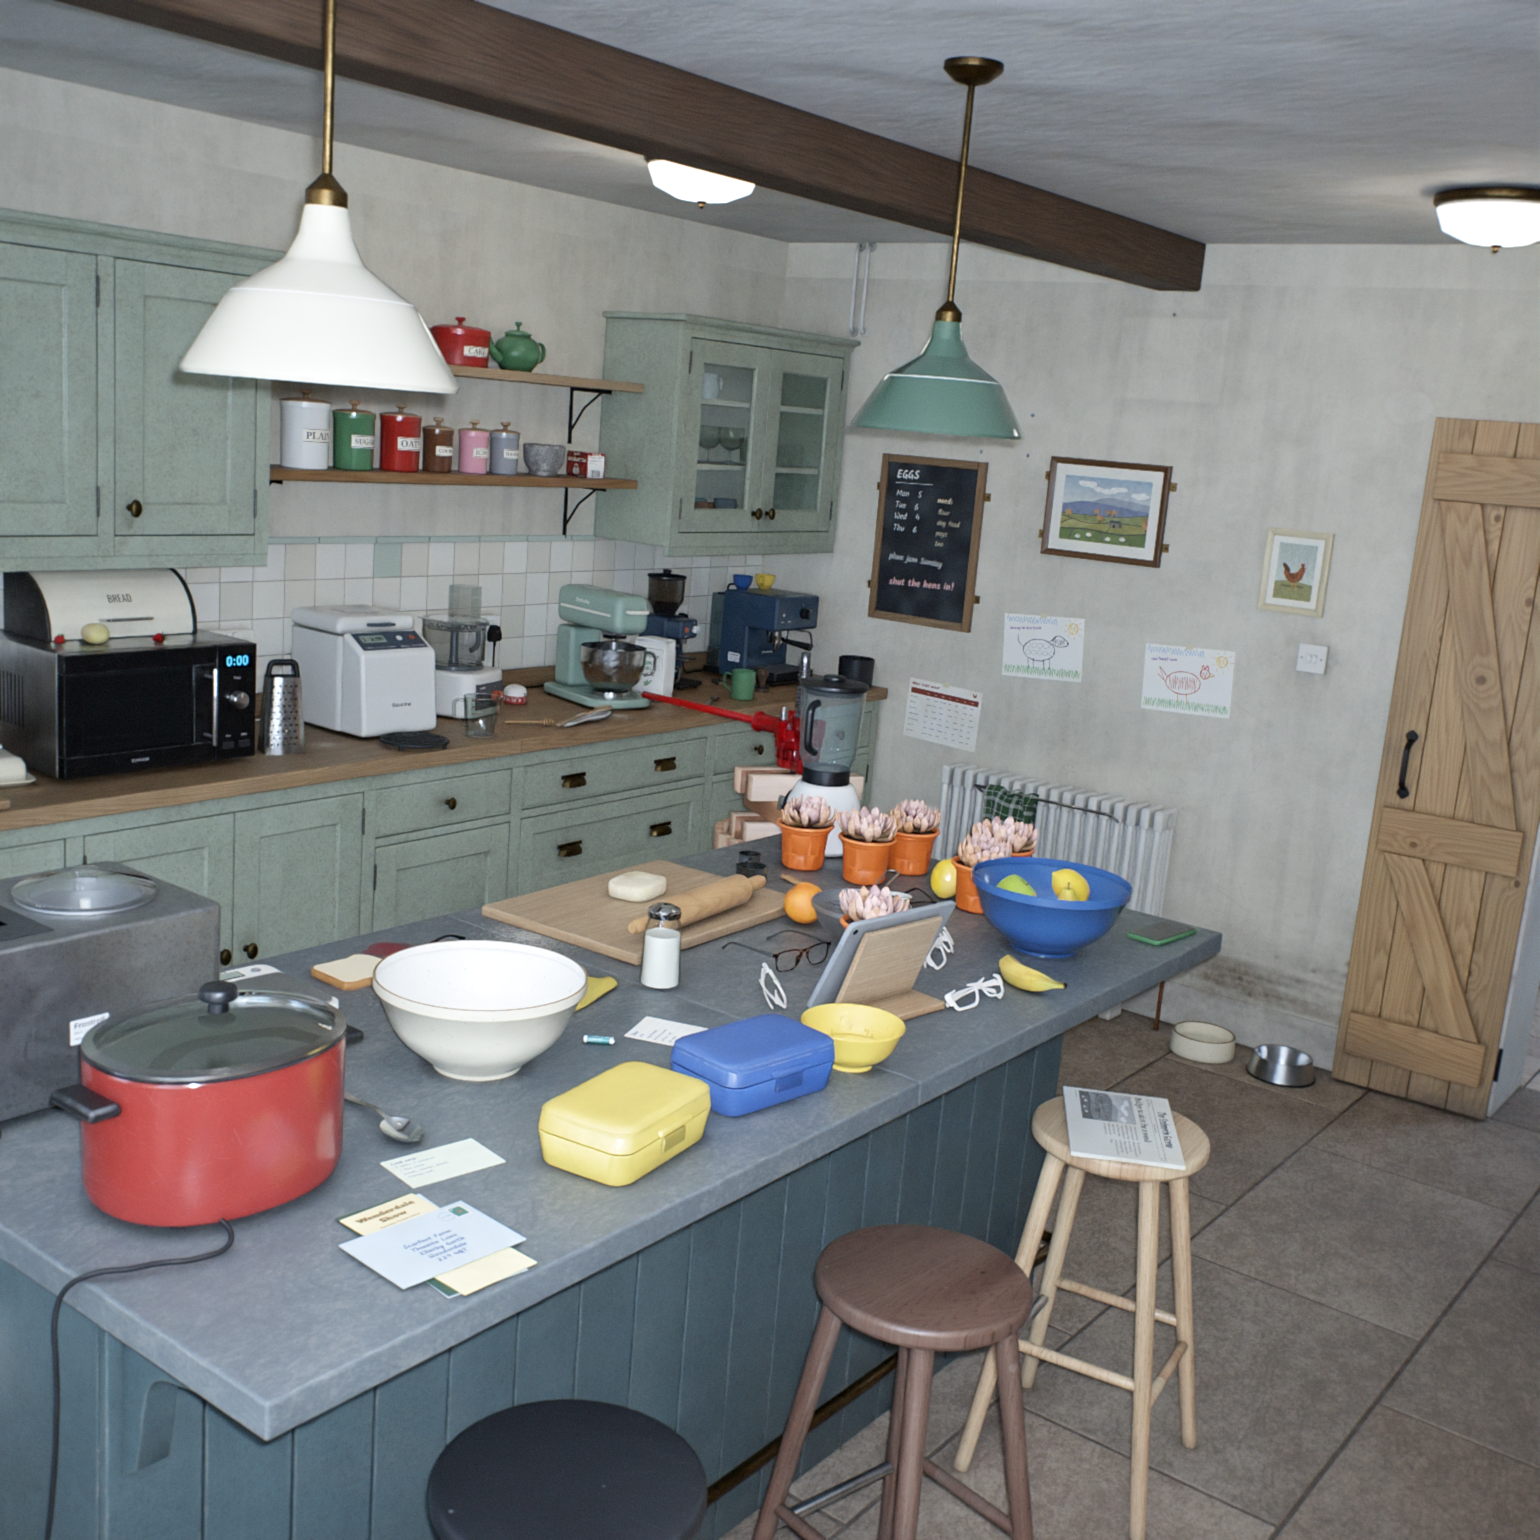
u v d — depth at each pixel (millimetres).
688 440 5261
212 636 3964
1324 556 4931
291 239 4364
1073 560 5459
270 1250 1755
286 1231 1797
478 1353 2159
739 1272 2620
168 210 4075
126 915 2093
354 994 2515
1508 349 4586
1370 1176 4376
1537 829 4624
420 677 4424
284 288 1813
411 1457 2094
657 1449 1917
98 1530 1750
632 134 3058
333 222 1871
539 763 4639
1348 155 3441
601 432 5402
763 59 2985
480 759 4400
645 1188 1964
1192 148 3506
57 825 3500
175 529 3879
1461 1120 4808
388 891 4270
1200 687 5238
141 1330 1609
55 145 3823
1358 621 4917
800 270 5985
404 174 4609
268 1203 1811
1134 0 2388
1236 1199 4183
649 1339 2459
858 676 5848
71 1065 2035
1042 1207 2905
